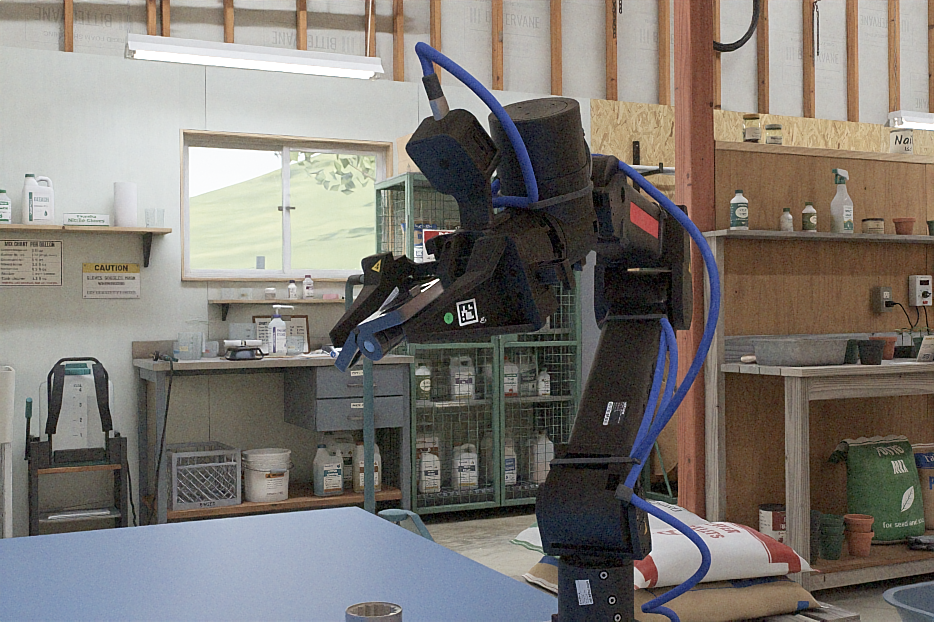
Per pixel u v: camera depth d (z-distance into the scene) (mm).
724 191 4500
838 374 3986
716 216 4482
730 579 3540
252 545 1275
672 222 1008
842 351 4154
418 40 6281
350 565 1168
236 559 1202
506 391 5985
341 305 5988
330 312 5961
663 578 3336
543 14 6634
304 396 5434
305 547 1261
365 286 698
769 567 3491
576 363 6033
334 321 5971
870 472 4396
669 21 6940
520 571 4618
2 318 5252
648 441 805
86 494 5417
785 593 3528
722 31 7216
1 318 5251
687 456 4473
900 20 7905
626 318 977
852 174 4801
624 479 818
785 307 4638
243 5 5845
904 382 4168
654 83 6983
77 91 5399
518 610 984
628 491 806
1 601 1033
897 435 4916
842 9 7667
